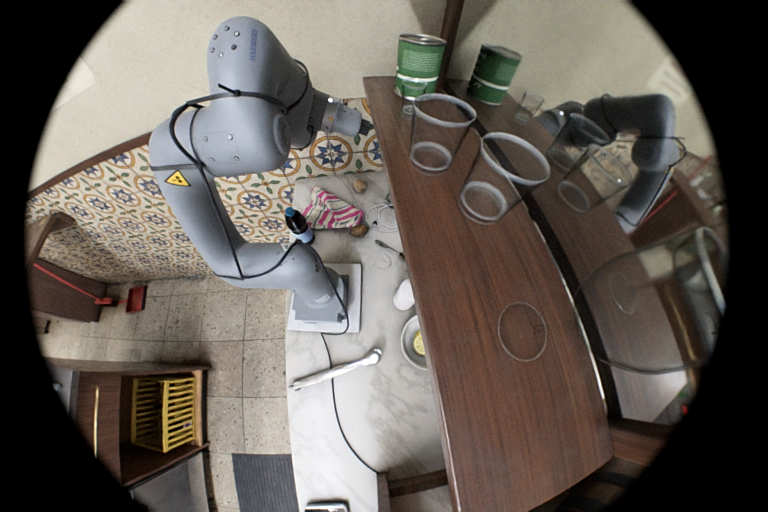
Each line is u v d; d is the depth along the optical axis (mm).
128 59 255
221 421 987
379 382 452
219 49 120
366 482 339
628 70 99
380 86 427
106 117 336
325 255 608
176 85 358
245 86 138
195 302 1350
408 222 241
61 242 675
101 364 626
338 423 400
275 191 795
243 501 751
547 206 236
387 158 296
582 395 148
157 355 1128
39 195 391
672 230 97
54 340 970
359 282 553
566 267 215
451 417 148
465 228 240
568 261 212
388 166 287
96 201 560
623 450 104
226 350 1210
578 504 133
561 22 139
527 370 164
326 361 471
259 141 160
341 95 499
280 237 1131
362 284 569
